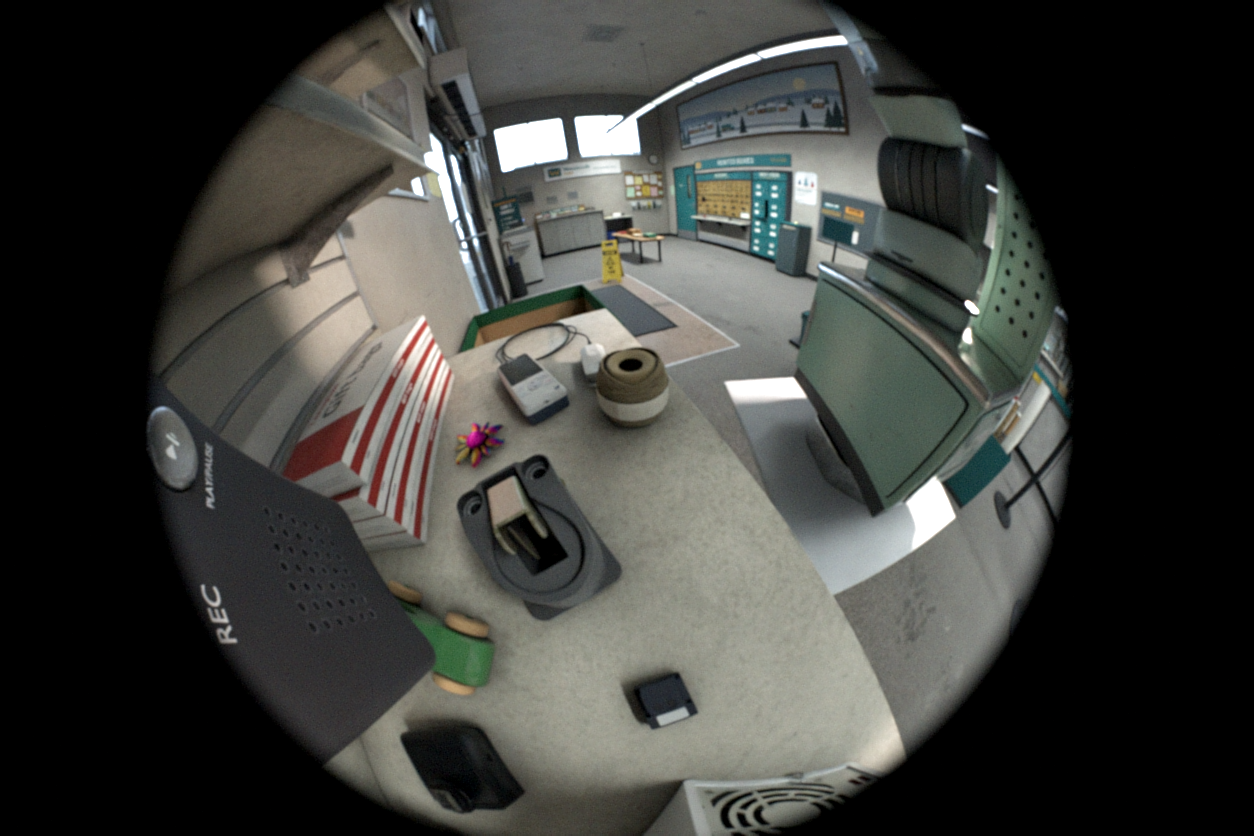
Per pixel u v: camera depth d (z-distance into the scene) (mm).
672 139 4249
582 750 64
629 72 2329
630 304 2656
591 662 119
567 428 283
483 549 128
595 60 1828
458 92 640
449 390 369
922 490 120
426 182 651
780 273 3390
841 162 1522
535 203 5077
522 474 159
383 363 217
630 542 186
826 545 207
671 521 194
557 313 1255
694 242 5573
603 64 1989
